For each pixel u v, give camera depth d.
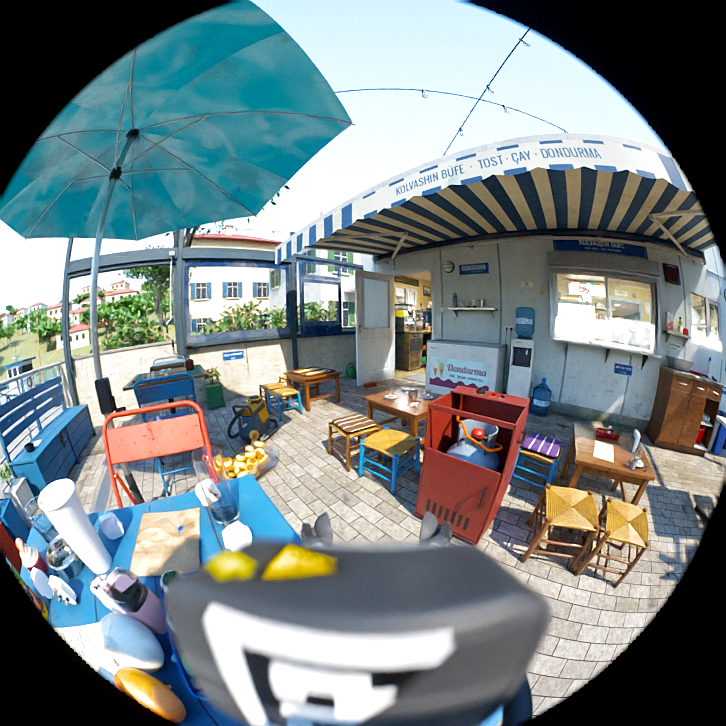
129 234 1.311
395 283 5.531
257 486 0.485
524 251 2.391
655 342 1.111
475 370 2.805
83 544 0.127
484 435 1.095
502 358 2.731
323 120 0.702
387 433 1.706
